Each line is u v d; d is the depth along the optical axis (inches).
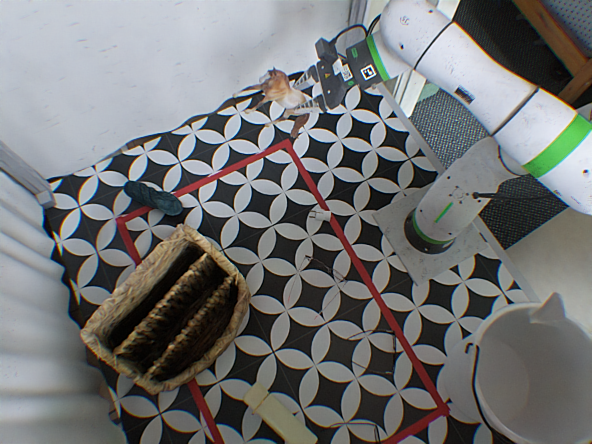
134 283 41.19
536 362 45.28
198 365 43.23
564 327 39.35
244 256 52.12
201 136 57.90
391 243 52.43
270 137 58.01
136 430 45.25
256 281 51.07
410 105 93.92
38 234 48.86
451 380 44.27
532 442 34.79
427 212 45.73
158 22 43.80
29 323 38.11
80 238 52.59
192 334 44.59
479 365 47.23
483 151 45.71
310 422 45.80
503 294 50.98
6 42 37.71
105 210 53.93
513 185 93.05
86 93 47.01
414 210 52.13
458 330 49.42
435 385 47.29
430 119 98.64
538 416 42.42
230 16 47.48
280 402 46.44
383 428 45.70
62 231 52.87
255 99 60.12
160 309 43.12
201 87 54.18
